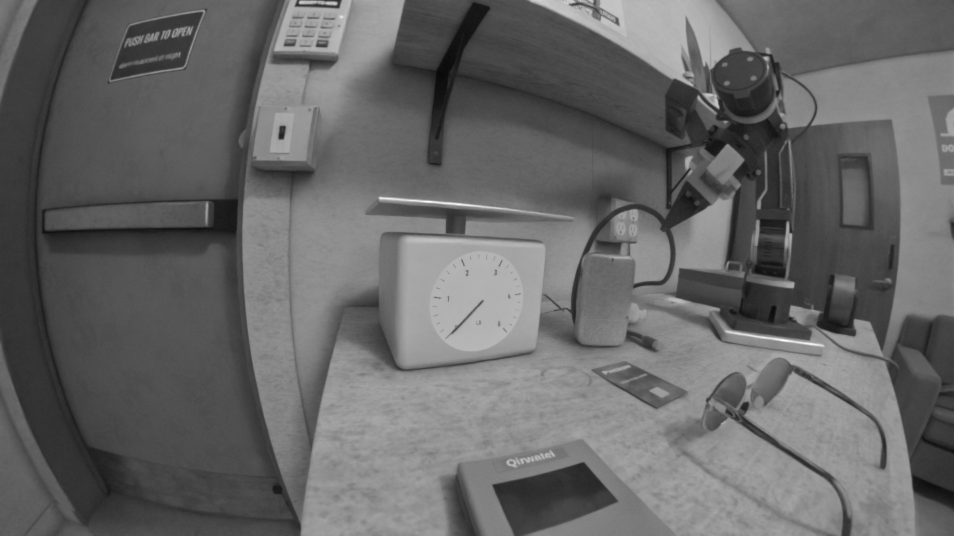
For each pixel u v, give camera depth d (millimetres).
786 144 286
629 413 189
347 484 116
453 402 210
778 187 304
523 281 292
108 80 300
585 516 86
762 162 327
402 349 248
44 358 248
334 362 255
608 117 605
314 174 431
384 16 424
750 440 127
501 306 284
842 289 288
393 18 431
